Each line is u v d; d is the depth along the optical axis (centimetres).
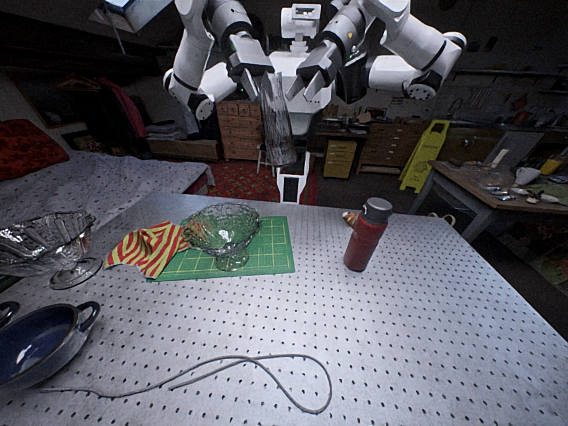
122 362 36.7
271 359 37.9
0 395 32.2
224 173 294.7
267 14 245.8
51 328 39.4
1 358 33.6
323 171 283.2
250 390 34.0
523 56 243.2
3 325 36.9
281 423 30.8
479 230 115.4
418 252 64.7
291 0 235.7
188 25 40.4
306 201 233.7
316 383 35.1
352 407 32.7
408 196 256.3
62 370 35.2
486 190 111.0
